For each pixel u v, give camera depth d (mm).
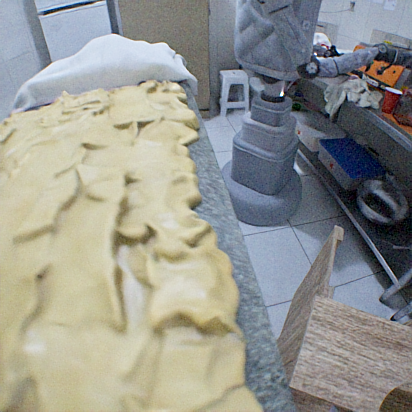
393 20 1193
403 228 1149
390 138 1516
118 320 262
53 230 377
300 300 840
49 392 208
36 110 874
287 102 1150
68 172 501
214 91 2962
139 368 242
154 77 932
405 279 889
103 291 286
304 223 1474
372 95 940
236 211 1471
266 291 1173
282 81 1084
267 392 229
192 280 303
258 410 211
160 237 351
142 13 1648
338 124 2085
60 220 405
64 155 546
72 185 451
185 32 1819
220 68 2759
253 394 228
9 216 411
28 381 213
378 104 936
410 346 423
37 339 248
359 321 486
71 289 297
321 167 1556
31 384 214
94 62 876
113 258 324
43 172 503
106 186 421
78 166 473
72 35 1672
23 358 223
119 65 885
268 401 222
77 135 611
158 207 410
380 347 435
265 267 1272
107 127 615
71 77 872
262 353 262
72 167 512
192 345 250
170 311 264
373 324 476
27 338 244
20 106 899
